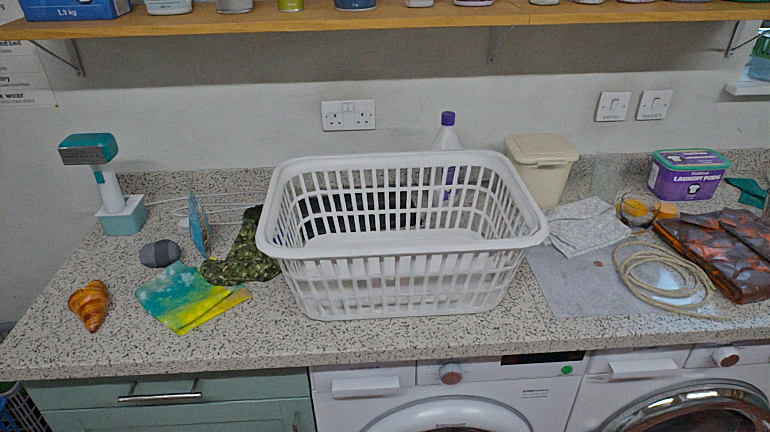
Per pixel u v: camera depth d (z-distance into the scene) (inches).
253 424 43.60
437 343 36.14
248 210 45.12
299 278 34.58
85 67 47.66
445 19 37.68
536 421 45.02
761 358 41.68
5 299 63.09
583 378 42.01
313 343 36.31
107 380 38.84
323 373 39.31
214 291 40.93
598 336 36.48
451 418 41.09
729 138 56.23
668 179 50.72
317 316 37.69
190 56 47.70
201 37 46.79
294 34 47.15
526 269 43.15
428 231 47.03
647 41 49.49
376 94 50.92
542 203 50.68
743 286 38.42
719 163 50.12
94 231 49.10
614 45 49.53
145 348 36.09
